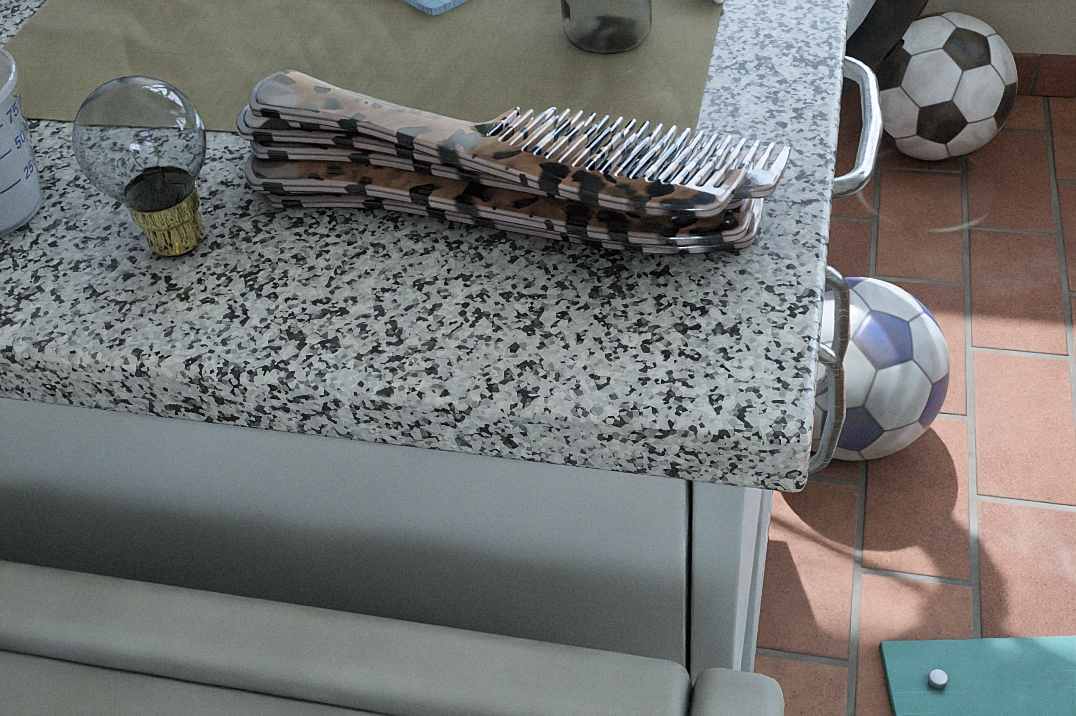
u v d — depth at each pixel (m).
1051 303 1.673
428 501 0.463
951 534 1.428
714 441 0.397
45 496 0.521
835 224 1.820
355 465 0.457
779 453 0.395
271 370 0.427
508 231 0.468
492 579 0.493
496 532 0.468
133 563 0.547
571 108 0.521
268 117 0.476
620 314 0.433
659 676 0.401
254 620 0.428
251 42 0.578
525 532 0.464
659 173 0.437
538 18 0.573
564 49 0.552
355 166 0.479
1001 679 1.284
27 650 0.443
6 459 0.507
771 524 1.457
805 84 0.521
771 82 0.524
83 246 0.483
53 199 0.506
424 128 0.459
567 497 0.443
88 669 0.438
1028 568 1.388
